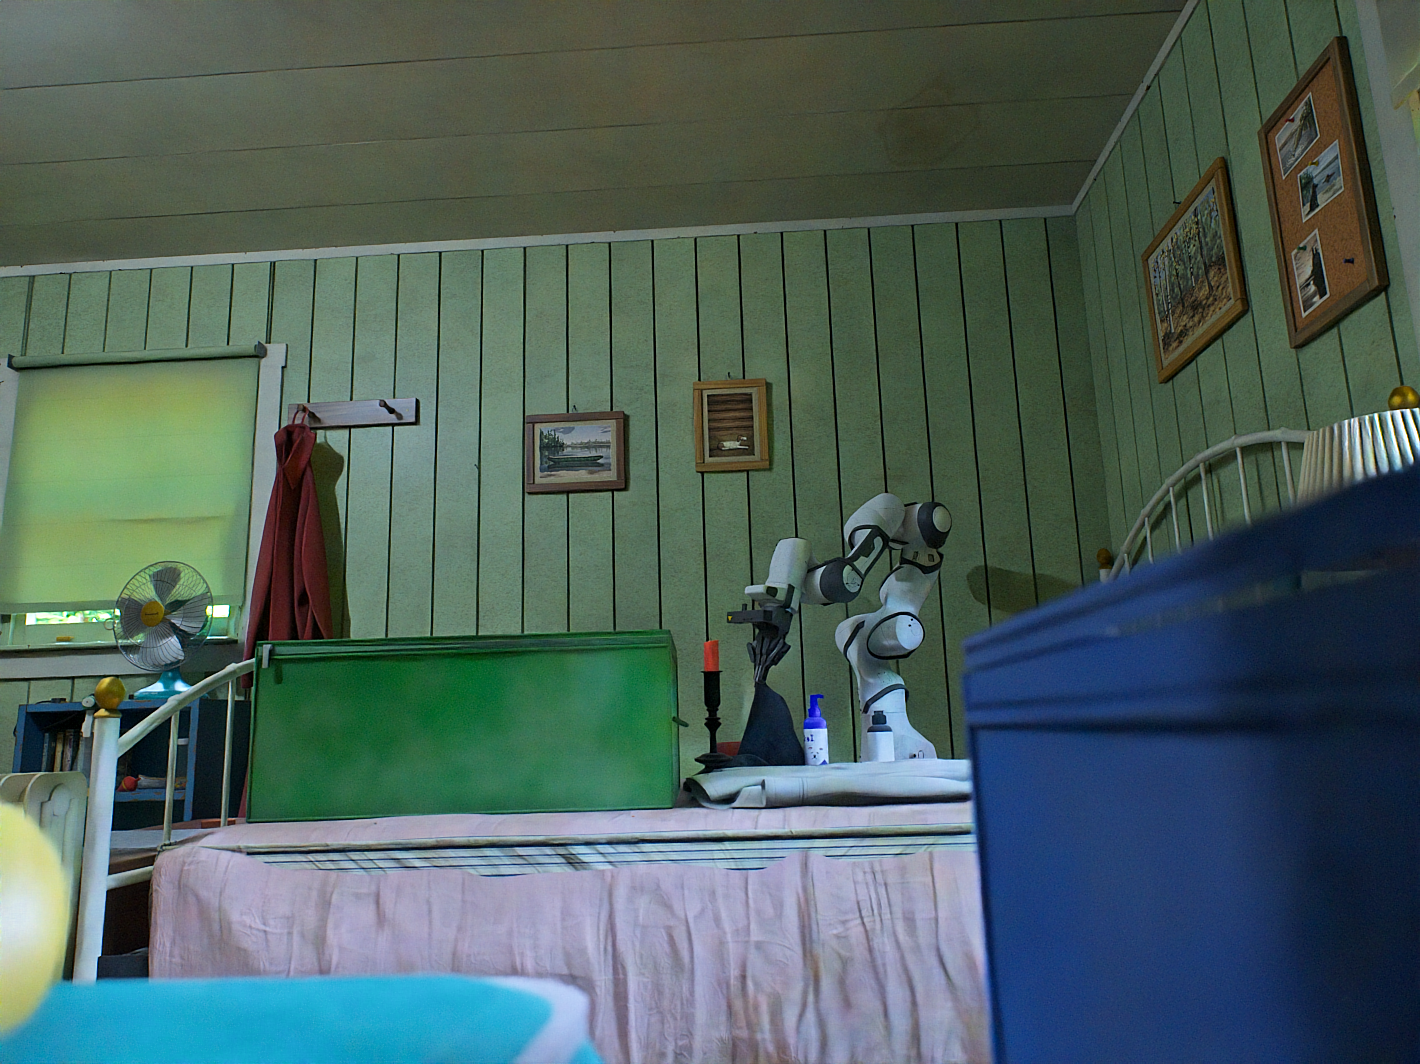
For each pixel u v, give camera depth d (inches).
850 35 89.33
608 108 98.64
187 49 88.26
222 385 120.98
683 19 86.61
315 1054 8.93
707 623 114.56
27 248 122.22
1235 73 79.06
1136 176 100.26
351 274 123.89
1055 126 104.09
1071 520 113.02
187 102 95.54
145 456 119.64
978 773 13.42
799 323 119.39
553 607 114.44
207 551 116.78
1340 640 5.19
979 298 118.73
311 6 83.60
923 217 120.79
